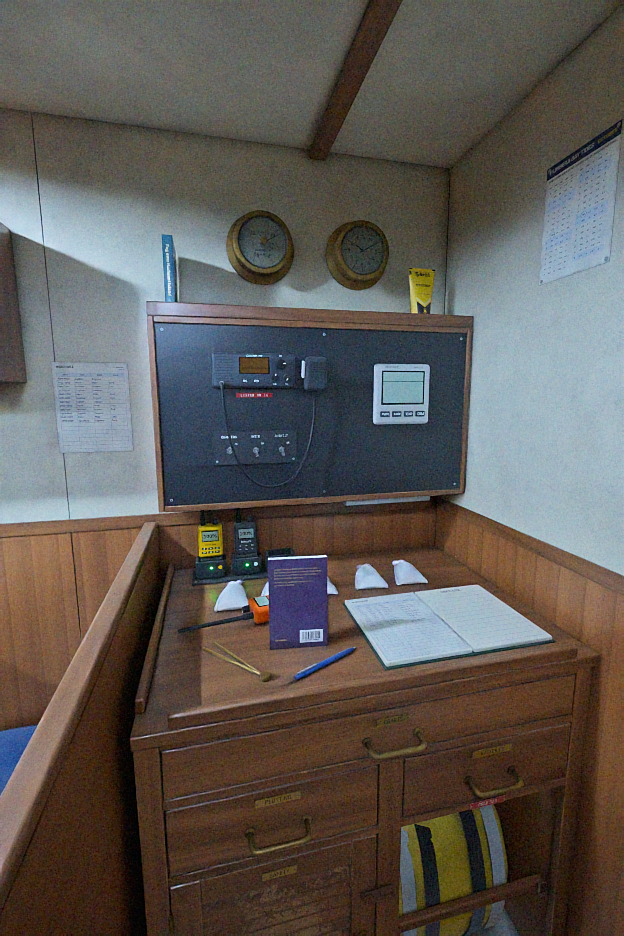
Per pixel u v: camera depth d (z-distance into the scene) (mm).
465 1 677
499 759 760
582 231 769
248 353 961
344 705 651
